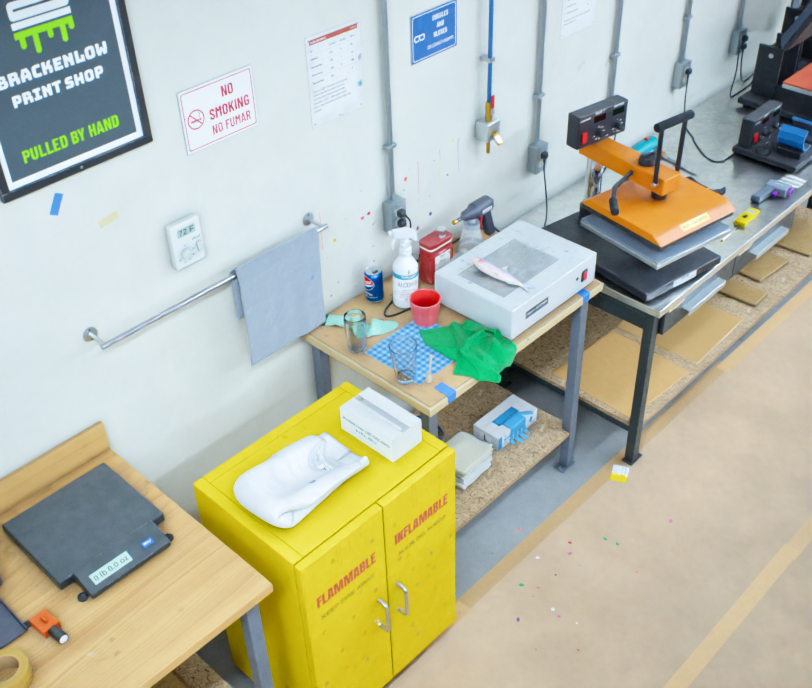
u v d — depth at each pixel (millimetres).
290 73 2901
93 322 2755
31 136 2384
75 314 2700
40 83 2345
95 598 2543
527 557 3751
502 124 3766
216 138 2799
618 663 3386
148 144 2645
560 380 4231
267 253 3015
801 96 4825
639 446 4193
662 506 3930
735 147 4454
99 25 2393
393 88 3246
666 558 3729
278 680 3147
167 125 2664
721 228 3655
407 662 3300
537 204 4181
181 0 2538
